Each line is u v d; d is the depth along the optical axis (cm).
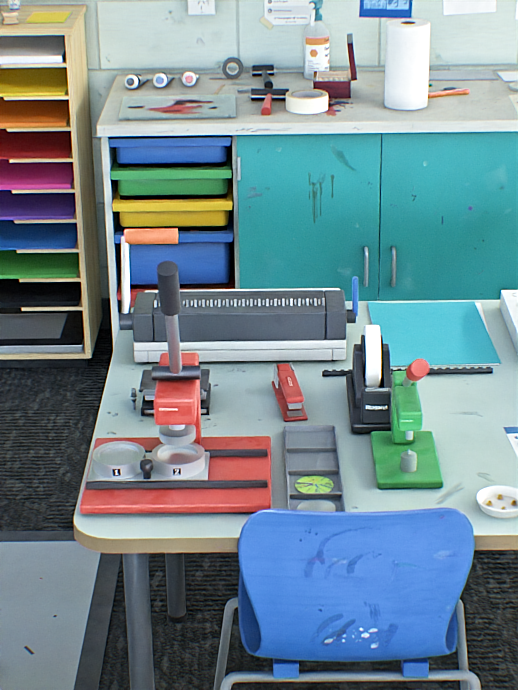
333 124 378.4
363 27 424.5
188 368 223.7
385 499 223.2
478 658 300.9
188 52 427.7
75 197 411.4
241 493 221.4
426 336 278.8
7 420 403.2
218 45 426.8
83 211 416.6
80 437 393.3
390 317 287.6
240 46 426.9
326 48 417.5
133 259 398.3
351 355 271.9
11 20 396.1
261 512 206.6
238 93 407.1
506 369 265.3
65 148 414.8
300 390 248.9
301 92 393.0
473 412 249.7
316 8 412.3
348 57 427.9
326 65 419.4
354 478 229.3
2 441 391.9
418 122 378.0
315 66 418.2
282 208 389.5
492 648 303.9
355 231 391.8
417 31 379.7
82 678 296.2
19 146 417.3
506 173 385.3
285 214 390.1
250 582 215.2
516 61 428.1
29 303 424.3
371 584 214.1
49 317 449.6
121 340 279.8
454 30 424.7
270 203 389.0
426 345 275.0
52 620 315.1
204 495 221.0
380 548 210.0
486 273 396.2
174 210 390.3
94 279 440.1
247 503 218.7
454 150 383.0
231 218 404.4
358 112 386.8
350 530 207.6
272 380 262.5
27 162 430.2
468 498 223.1
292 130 379.1
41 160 407.2
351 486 227.0
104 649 305.2
